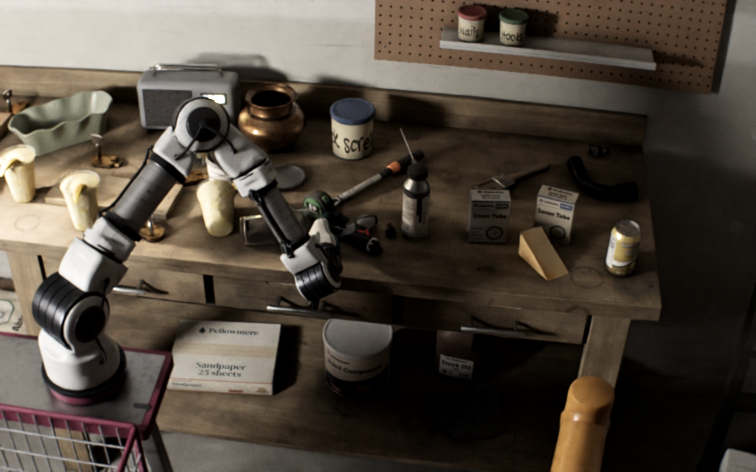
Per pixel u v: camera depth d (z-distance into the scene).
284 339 3.010
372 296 2.283
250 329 2.966
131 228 1.865
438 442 2.705
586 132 2.626
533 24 2.466
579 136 2.636
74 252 1.852
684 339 3.031
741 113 2.546
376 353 2.732
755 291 2.596
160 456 2.014
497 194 2.243
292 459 2.936
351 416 2.774
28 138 2.487
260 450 2.959
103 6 2.616
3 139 2.609
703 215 2.754
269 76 2.684
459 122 2.663
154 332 3.016
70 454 2.808
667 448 2.976
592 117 2.597
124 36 2.665
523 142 2.629
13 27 2.687
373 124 2.681
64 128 2.530
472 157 2.567
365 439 2.709
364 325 2.818
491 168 2.530
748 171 2.647
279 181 2.454
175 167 1.879
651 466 2.921
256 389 2.815
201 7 2.585
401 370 2.919
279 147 2.518
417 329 3.056
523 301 2.166
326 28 2.577
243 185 1.936
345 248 2.269
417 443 2.701
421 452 2.676
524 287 2.175
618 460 2.942
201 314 3.086
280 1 2.547
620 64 2.386
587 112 2.591
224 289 2.333
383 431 2.733
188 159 1.880
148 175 1.875
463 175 2.503
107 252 1.842
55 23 2.665
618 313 2.151
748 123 2.560
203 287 2.338
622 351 2.280
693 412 3.094
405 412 2.790
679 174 2.687
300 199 2.411
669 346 3.056
